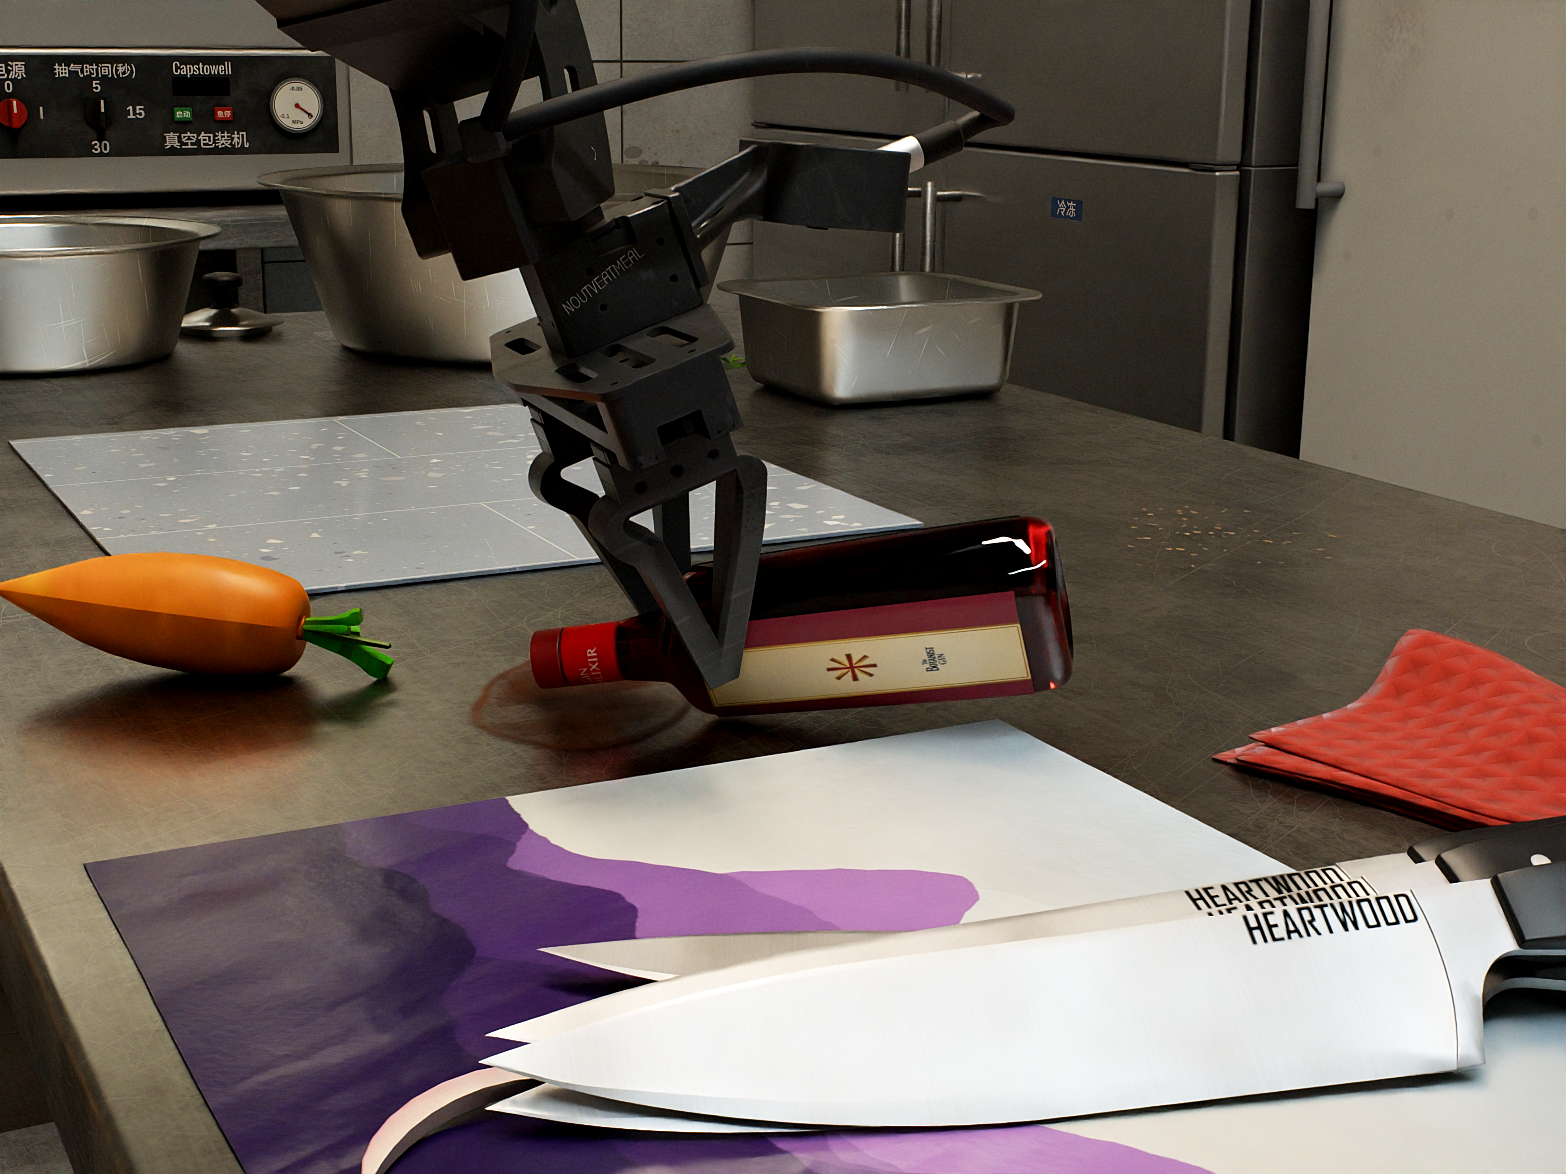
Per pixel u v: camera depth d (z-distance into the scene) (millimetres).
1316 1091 467
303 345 1547
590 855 596
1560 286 2221
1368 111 2440
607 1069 446
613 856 596
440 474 1094
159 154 2649
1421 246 2390
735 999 459
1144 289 2682
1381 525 1012
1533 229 2245
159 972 520
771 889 574
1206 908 519
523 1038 468
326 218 1440
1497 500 2331
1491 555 955
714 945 516
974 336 1326
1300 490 1088
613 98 613
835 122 3330
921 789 651
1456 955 486
